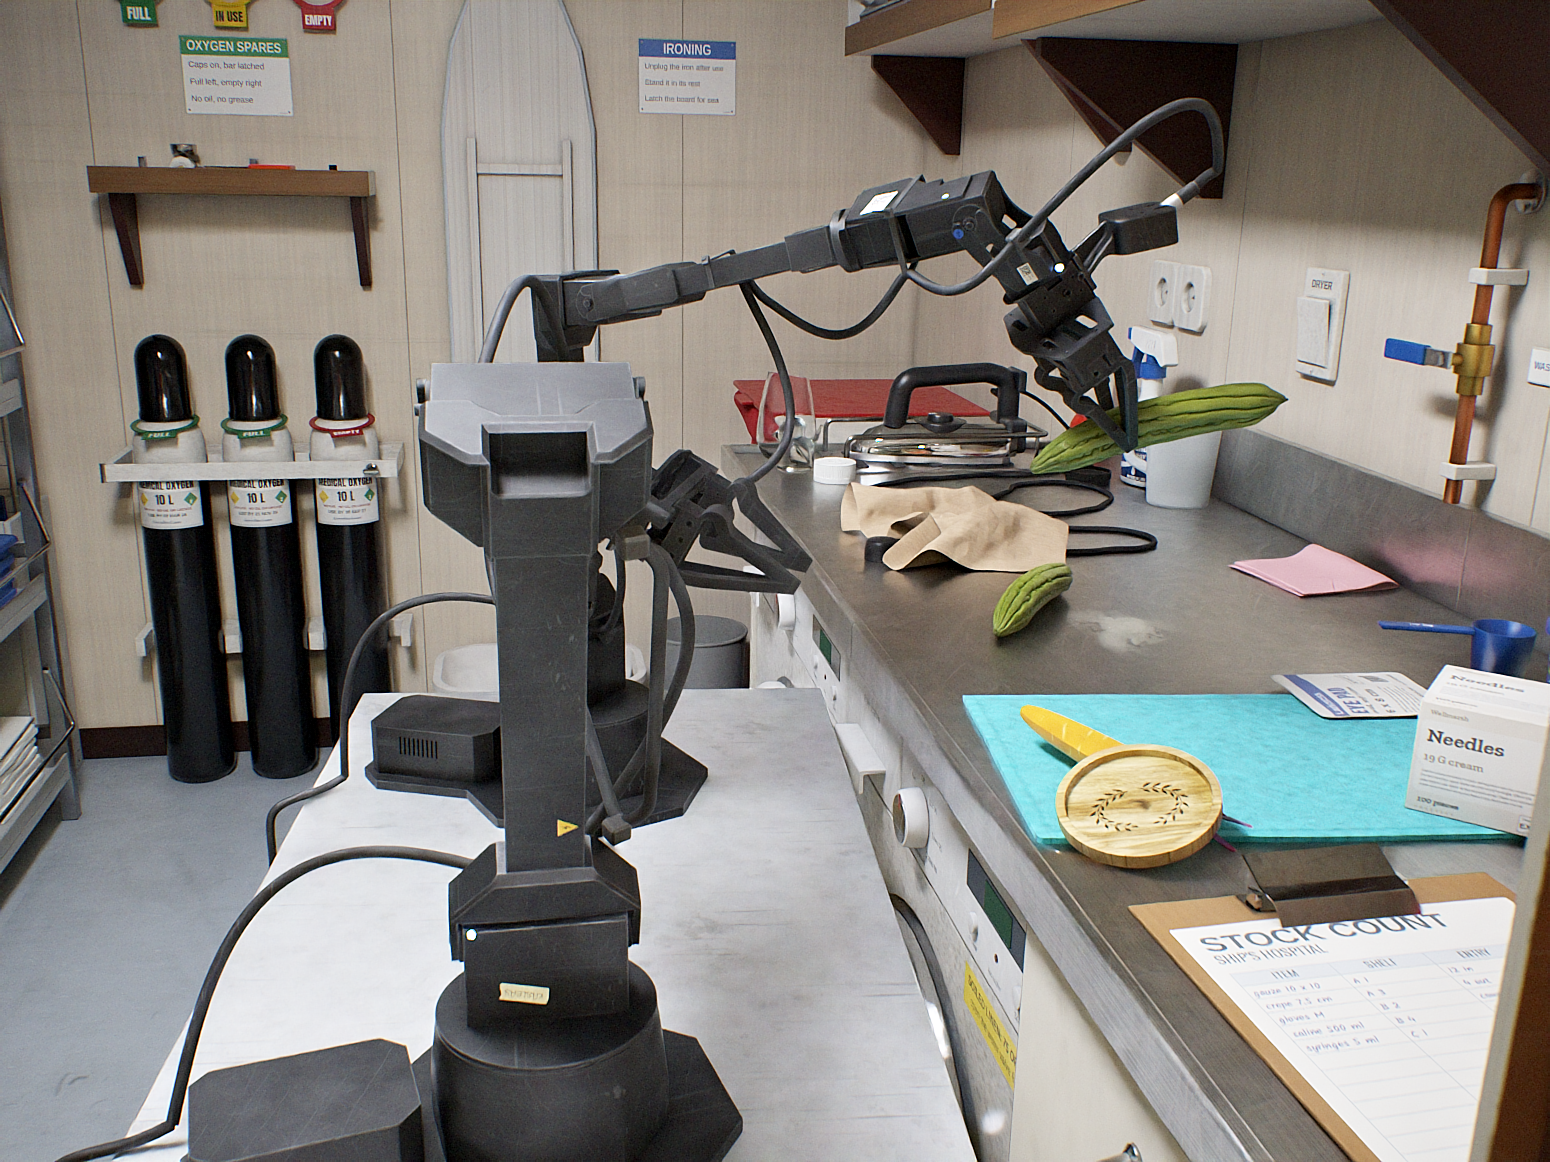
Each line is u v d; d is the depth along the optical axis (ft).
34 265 9.596
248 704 10.183
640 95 9.967
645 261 10.302
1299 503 5.372
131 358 9.870
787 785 4.200
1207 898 2.653
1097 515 5.667
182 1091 2.616
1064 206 7.782
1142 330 6.122
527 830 2.345
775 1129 2.695
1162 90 5.863
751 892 3.575
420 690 10.911
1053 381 3.569
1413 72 4.736
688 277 3.564
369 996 3.097
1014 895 2.801
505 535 1.957
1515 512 4.317
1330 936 2.523
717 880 3.632
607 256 10.245
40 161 9.425
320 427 9.687
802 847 3.818
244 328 9.946
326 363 9.587
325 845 3.775
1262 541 5.313
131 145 9.494
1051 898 2.600
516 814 2.316
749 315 10.546
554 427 1.953
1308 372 5.359
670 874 3.658
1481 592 4.363
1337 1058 2.176
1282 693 3.747
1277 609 4.477
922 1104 2.776
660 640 2.227
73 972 7.827
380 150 9.776
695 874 3.661
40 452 9.938
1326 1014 2.289
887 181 10.448
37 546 9.075
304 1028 2.978
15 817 8.761
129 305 9.771
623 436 1.943
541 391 2.037
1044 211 3.130
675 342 10.505
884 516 5.263
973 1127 3.819
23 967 7.866
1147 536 5.310
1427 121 4.672
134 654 10.448
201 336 9.910
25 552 9.085
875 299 10.680
